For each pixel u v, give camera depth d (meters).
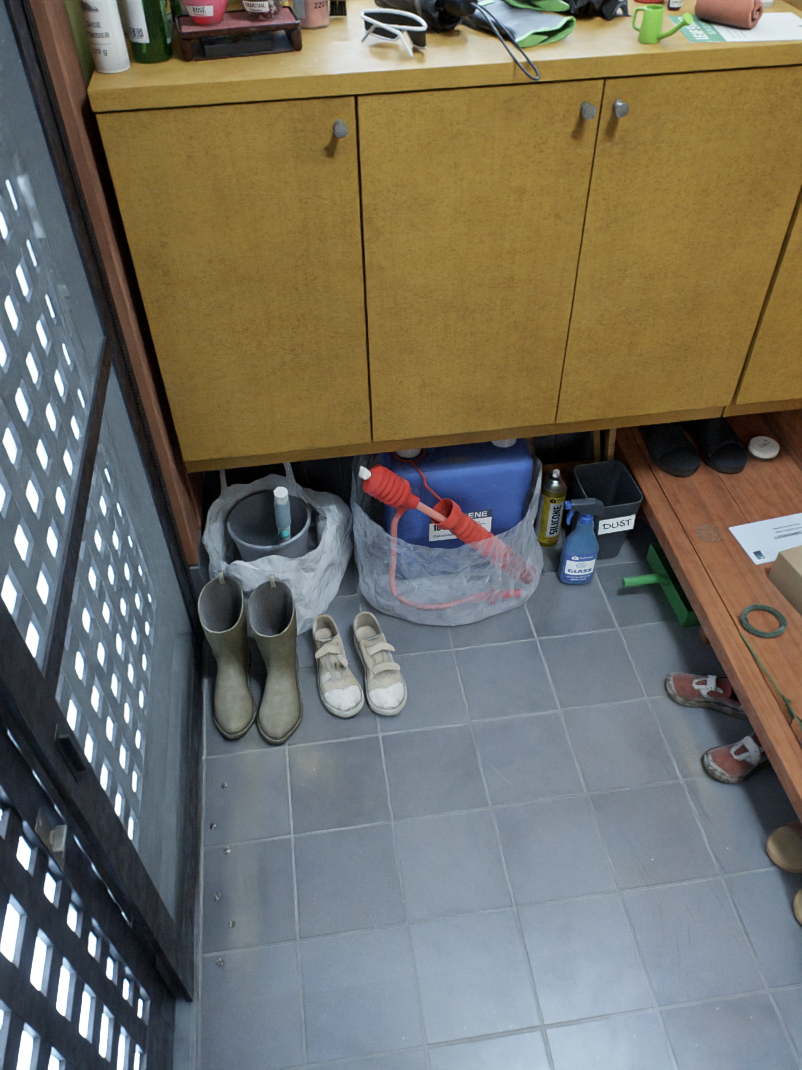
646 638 2.001
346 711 1.837
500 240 1.481
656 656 1.964
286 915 1.568
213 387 1.611
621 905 1.569
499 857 1.637
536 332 1.625
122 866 1.115
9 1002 0.801
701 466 2.127
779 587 1.829
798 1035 1.414
